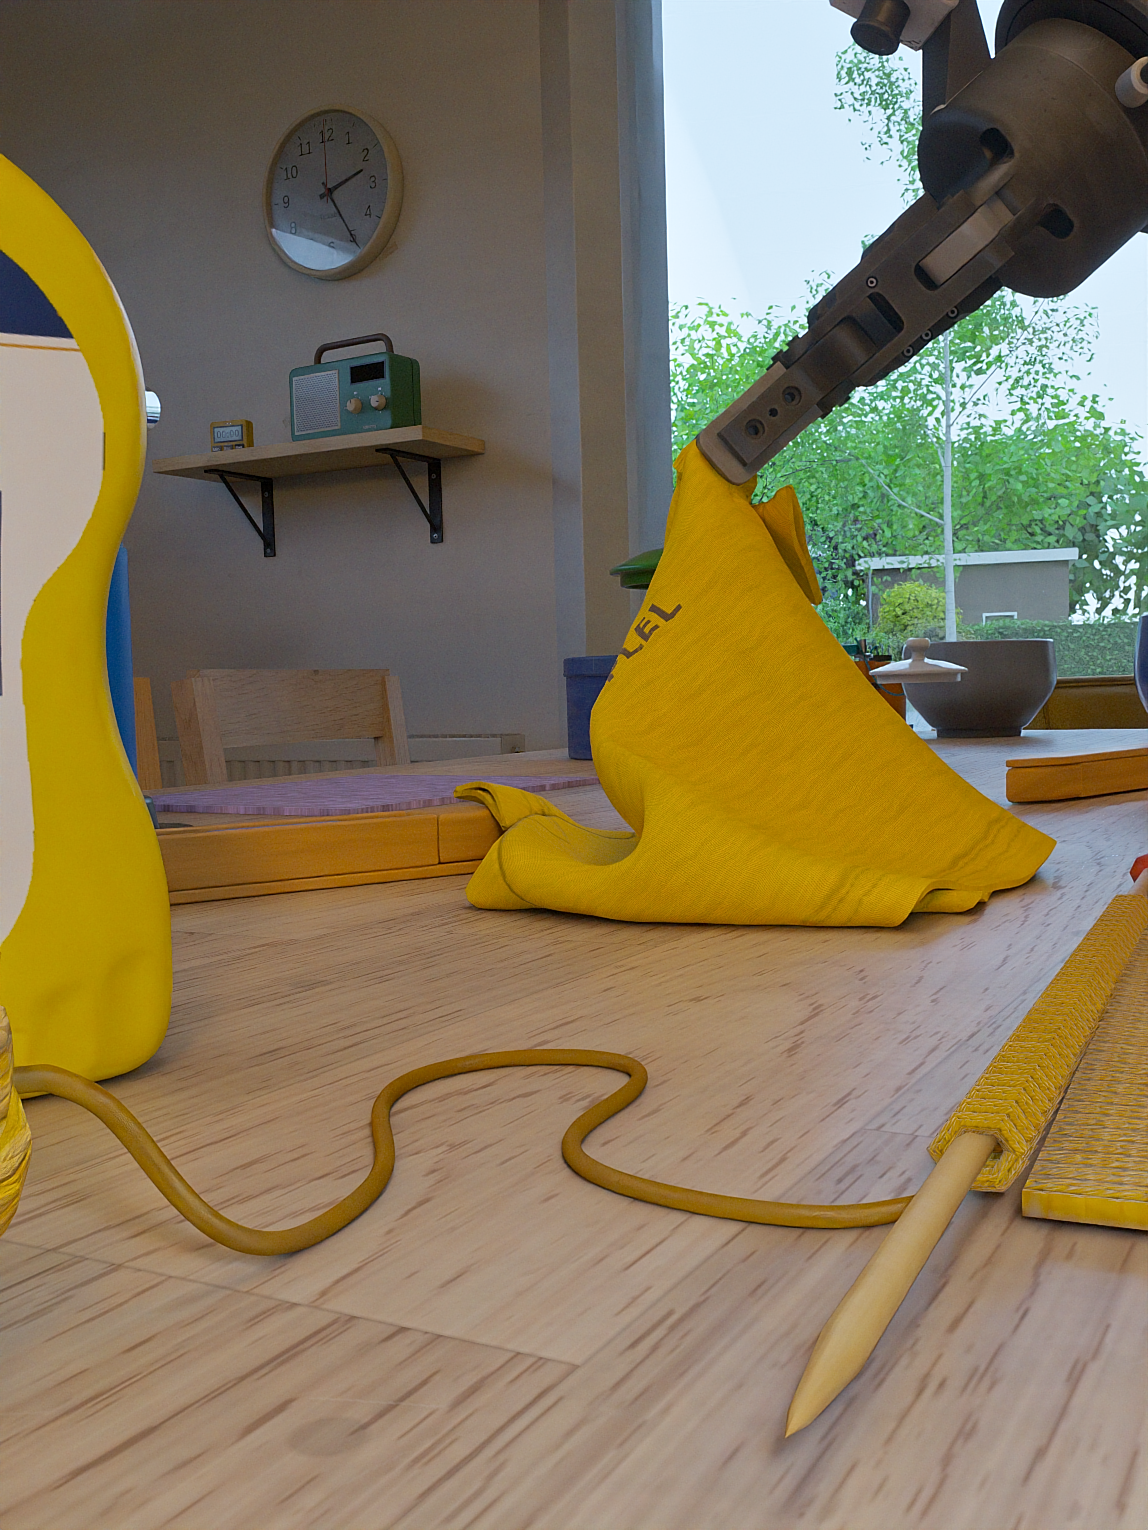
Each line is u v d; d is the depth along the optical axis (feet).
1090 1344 0.461
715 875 1.237
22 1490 0.395
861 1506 0.375
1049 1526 0.364
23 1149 0.440
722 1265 0.530
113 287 0.801
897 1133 0.678
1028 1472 0.389
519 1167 0.644
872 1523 0.367
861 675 1.570
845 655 1.573
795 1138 0.674
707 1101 0.738
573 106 7.599
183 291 9.059
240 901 1.503
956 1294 0.501
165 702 9.336
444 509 8.258
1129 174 1.557
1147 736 4.702
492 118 7.962
